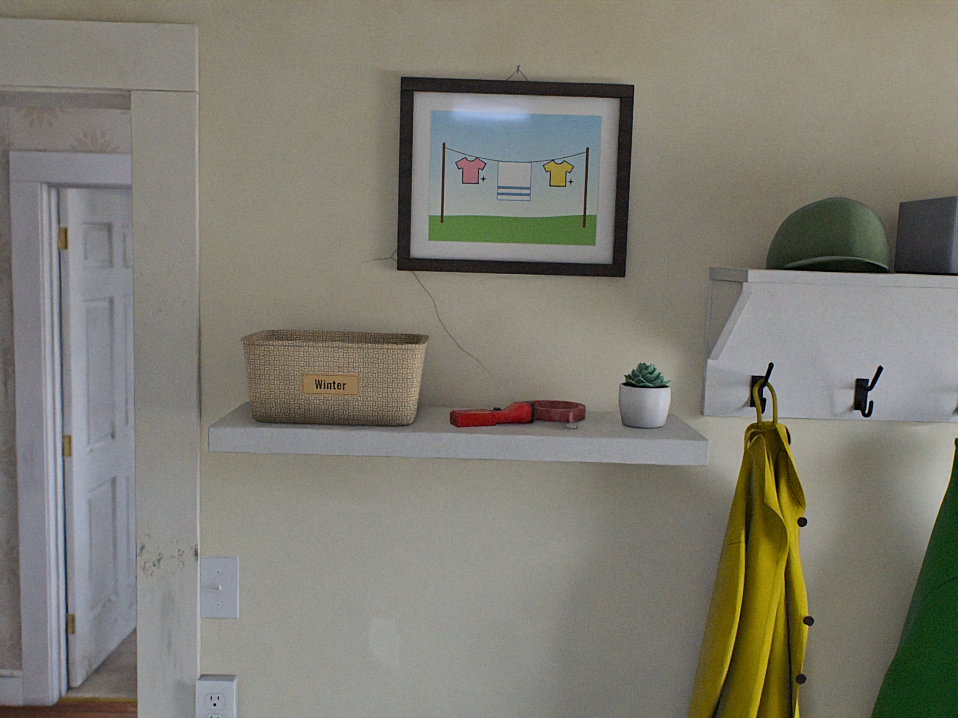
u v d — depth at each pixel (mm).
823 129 1573
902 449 1638
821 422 1630
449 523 1643
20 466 3516
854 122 1572
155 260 1567
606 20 1548
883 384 1605
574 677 1678
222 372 1608
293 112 1559
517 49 1552
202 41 1544
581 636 1670
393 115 1562
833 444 1635
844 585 1665
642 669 1678
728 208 1586
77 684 3765
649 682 1681
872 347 1597
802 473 1640
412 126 1547
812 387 1604
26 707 3609
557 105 1554
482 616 1663
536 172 1567
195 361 1587
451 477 1634
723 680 1524
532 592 1659
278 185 1573
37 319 3453
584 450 1390
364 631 1664
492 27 1547
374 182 1574
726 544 1549
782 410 1608
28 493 3528
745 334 1592
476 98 1551
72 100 1635
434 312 1600
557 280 1597
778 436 1548
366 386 1403
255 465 1627
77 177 3396
